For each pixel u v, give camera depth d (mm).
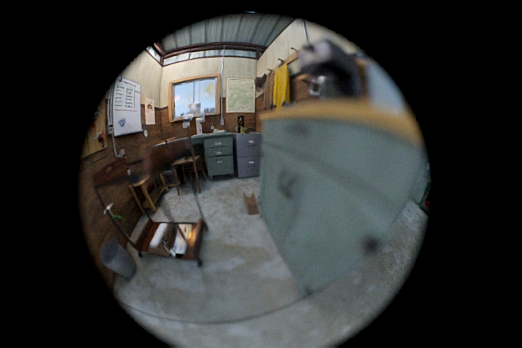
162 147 349
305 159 362
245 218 1086
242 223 1028
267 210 836
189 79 1192
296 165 416
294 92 813
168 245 657
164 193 1426
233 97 1661
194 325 257
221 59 1129
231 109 1782
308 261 391
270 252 768
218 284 536
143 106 808
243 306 423
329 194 285
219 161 1602
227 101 1676
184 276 536
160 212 1063
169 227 813
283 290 509
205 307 384
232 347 173
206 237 863
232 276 597
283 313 373
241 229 965
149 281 402
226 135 1457
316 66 210
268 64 1012
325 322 253
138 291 286
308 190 378
